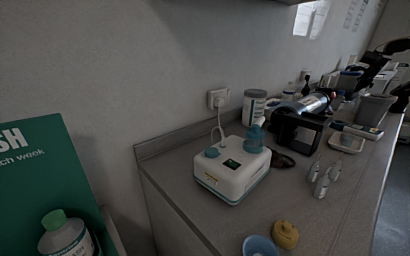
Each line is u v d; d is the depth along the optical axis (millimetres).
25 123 309
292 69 1210
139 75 518
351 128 764
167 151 650
